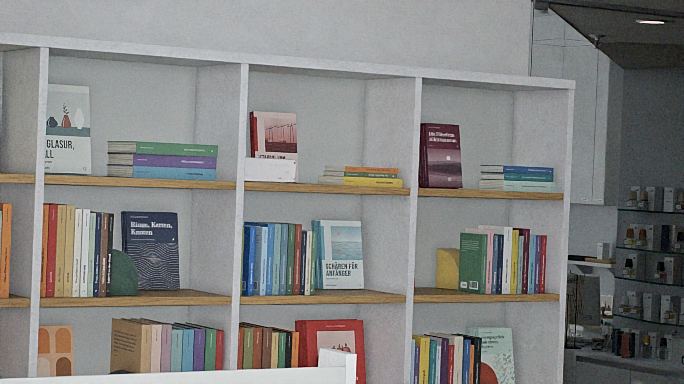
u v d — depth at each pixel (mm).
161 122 4712
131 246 4618
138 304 4381
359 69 4726
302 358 4930
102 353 4636
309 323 4921
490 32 5357
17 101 4345
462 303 5312
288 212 4949
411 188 4843
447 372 4969
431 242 5238
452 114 5267
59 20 4551
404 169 4877
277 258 4638
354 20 5072
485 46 5347
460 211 5296
